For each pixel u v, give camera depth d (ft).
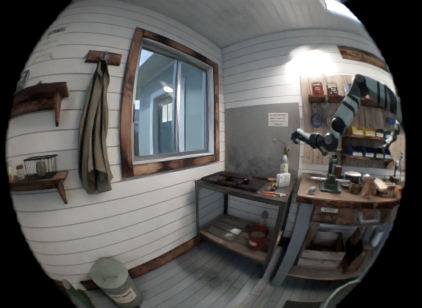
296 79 3.368
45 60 0.748
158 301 1.882
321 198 1.727
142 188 3.001
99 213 2.164
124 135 2.573
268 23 3.018
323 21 1.734
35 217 0.809
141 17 2.277
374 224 0.761
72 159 1.770
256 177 4.061
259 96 4.304
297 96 3.452
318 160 3.155
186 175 4.043
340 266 1.353
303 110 3.350
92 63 1.786
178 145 3.990
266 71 3.991
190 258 3.760
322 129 3.008
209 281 2.779
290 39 3.124
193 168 4.245
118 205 2.527
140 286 2.260
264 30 3.458
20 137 0.629
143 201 3.015
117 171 2.537
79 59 1.513
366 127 1.926
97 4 1.075
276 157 4.082
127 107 2.558
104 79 1.921
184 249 4.001
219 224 4.588
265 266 2.619
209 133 4.988
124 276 1.655
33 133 0.979
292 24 2.668
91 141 1.807
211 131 4.921
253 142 4.583
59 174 1.374
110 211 2.368
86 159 1.683
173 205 3.713
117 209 2.501
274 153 4.119
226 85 5.118
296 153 3.638
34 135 1.008
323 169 3.094
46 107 1.155
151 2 2.092
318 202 1.752
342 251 1.527
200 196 4.551
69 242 1.430
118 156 2.548
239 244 3.503
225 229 4.263
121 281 1.494
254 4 2.258
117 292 1.280
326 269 1.600
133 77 2.547
